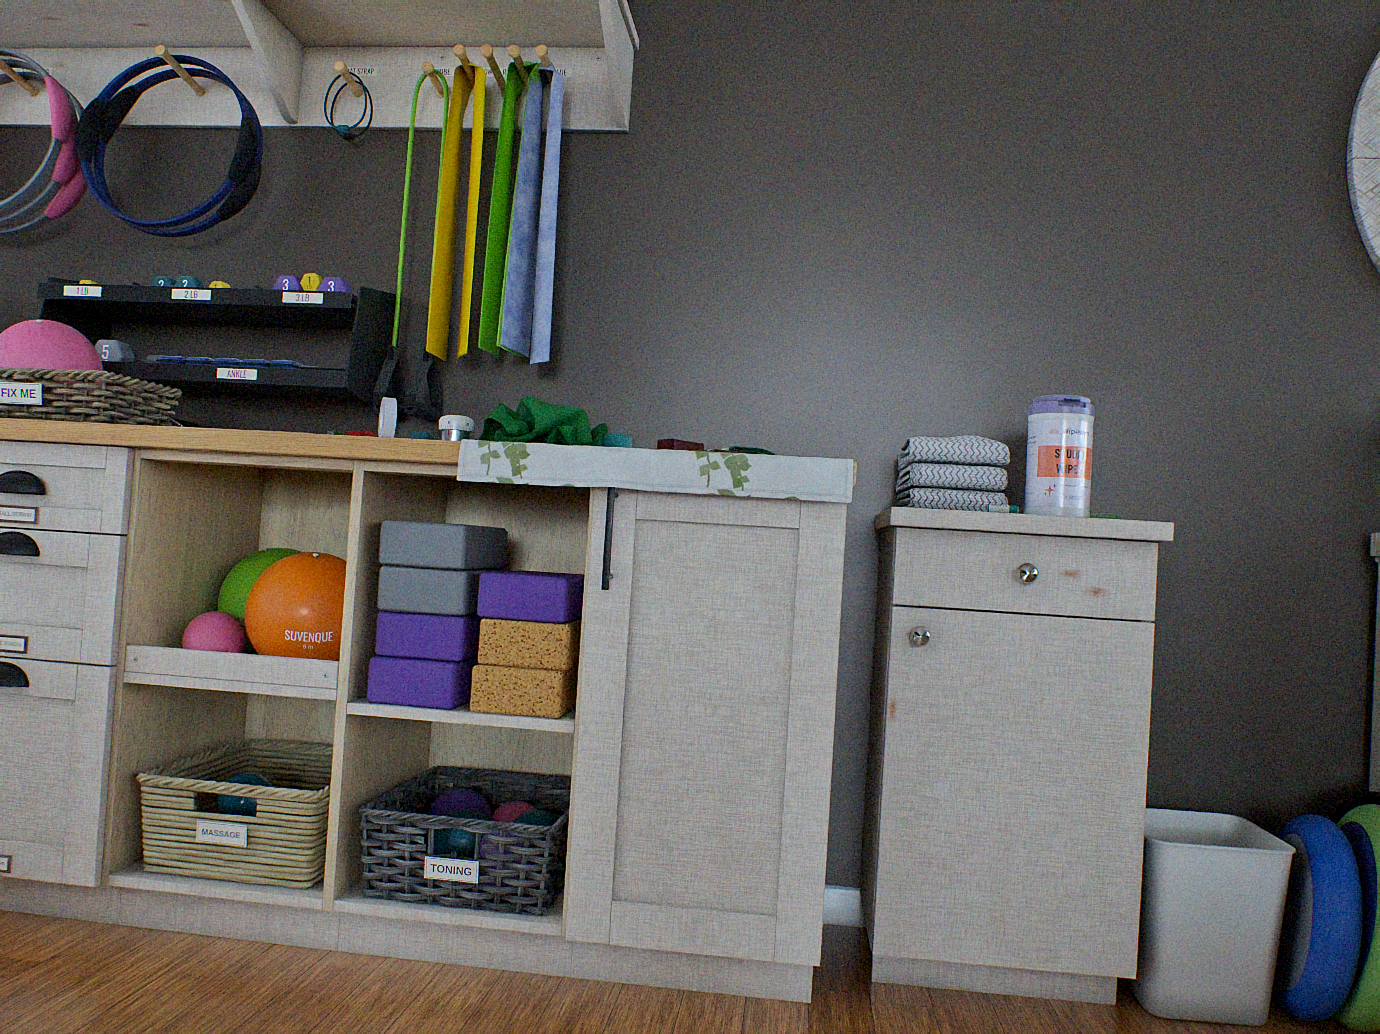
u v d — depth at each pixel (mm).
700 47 2126
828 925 1996
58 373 1734
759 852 1597
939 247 2056
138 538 1754
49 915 1779
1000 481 1739
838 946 1890
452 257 2096
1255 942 1629
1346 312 1969
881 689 1789
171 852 1733
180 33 2167
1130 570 1657
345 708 1689
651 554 1636
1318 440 1964
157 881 1709
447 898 1678
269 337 2195
